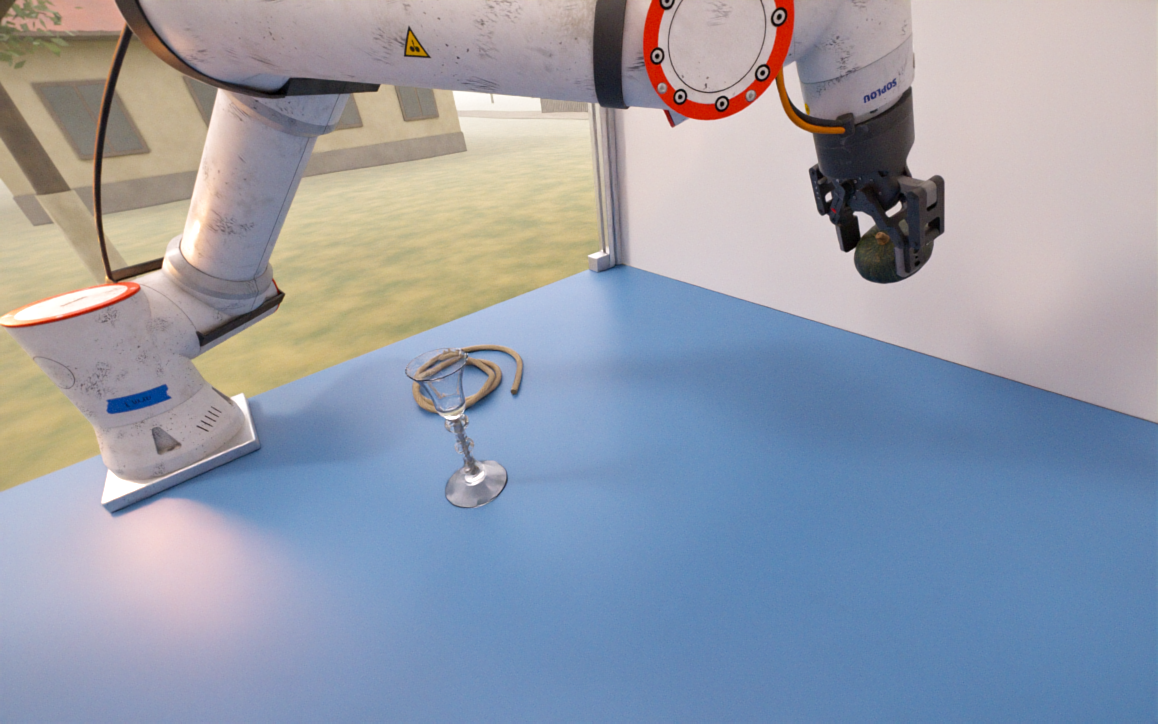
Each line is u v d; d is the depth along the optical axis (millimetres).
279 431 639
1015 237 534
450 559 435
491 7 253
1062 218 497
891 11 305
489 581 412
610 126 942
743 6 228
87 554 480
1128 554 381
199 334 576
